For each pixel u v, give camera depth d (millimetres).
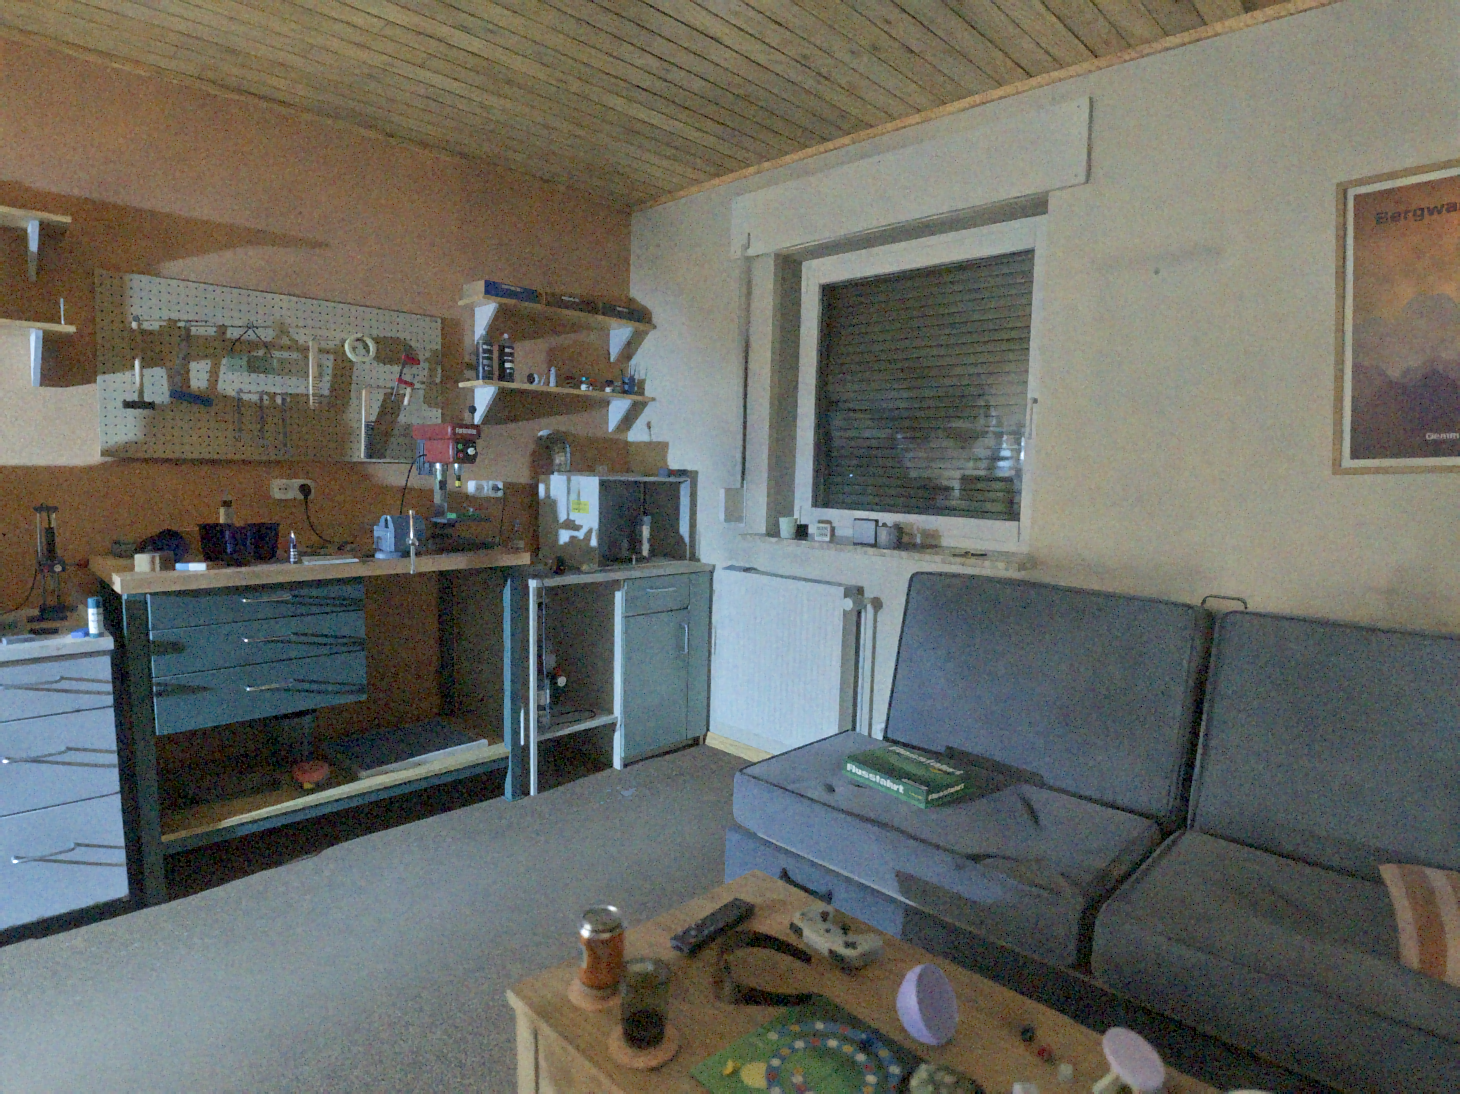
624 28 2151
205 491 2595
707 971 1222
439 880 2302
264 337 2655
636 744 3233
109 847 1990
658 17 2092
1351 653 1692
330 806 2425
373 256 2908
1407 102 1755
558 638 3463
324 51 2281
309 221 2740
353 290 2870
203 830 2174
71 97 2237
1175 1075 1012
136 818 2195
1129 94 2179
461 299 3166
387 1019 1706
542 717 3020
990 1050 1059
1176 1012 1347
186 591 2079
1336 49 1841
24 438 2245
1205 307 2085
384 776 2578
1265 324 1991
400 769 2643
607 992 1136
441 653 3195
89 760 1946
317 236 2764
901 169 2678
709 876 2381
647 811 2824
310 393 2750
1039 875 1617
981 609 2294
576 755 3351
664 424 3630
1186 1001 1334
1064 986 1501
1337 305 1866
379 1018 1708
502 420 3345
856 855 1817
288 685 2284
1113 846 1745
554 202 3419
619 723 3190
